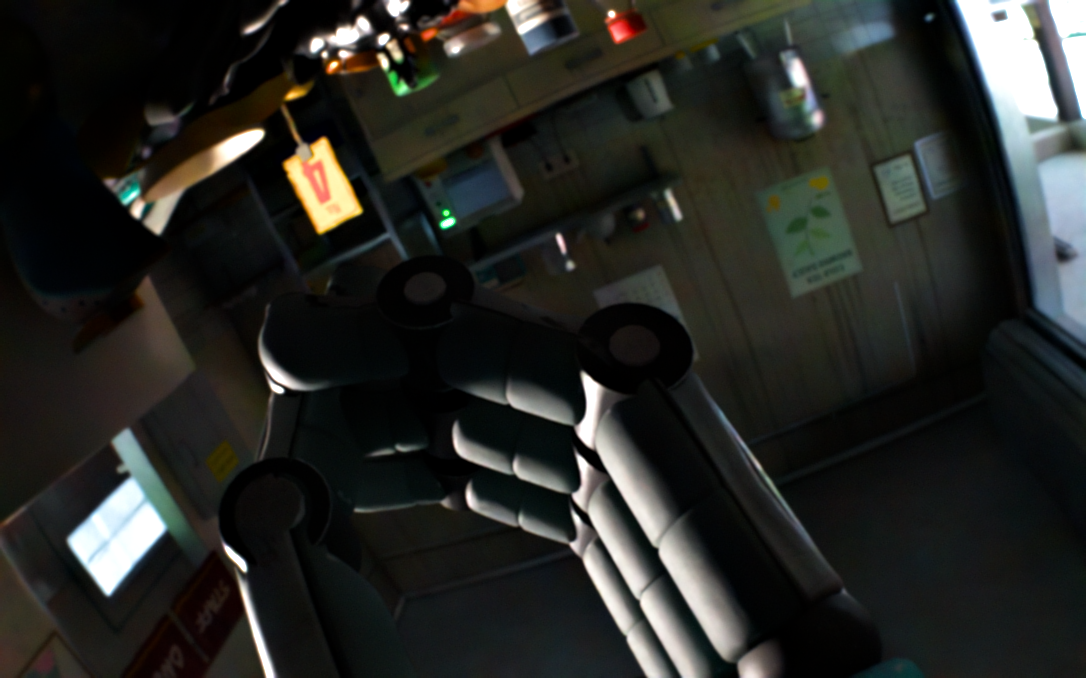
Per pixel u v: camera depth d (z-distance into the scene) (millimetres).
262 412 3522
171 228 3247
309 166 664
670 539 74
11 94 191
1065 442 2048
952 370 3160
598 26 2369
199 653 2474
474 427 104
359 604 84
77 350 324
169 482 2694
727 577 68
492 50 2460
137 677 2039
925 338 3124
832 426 3360
